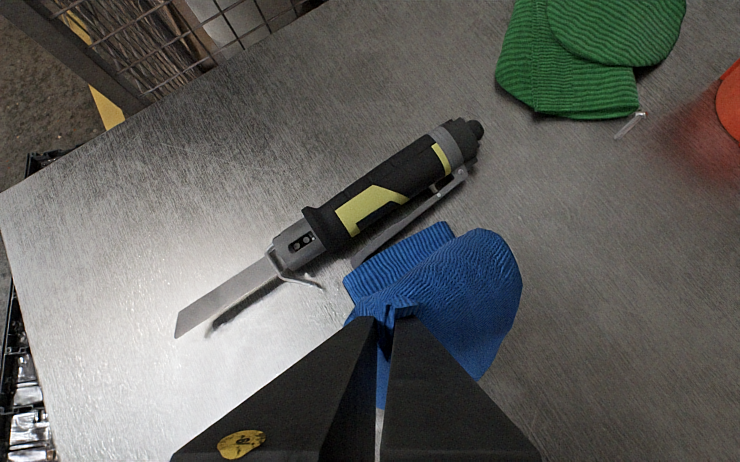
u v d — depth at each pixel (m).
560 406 0.220
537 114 0.273
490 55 0.291
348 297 0.255
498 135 0.272
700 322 0.222
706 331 0.220
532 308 0.237
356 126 0.291
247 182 0.291
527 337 0.233
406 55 0.302
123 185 0.306
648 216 0.243
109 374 0.264
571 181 0.256
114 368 0.265
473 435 0.051
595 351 0.226
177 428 0.248
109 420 0.255
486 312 0.168
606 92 0.258
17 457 1.039
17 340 1.138
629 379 0.219
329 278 0.261
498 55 0.290
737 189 0.239
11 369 1.116
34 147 1.517
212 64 1.497
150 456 0.245
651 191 0.247
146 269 0.283
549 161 0.262
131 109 0.605
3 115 1.589
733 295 0.224
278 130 0.300
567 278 0.239
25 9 0.439
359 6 0.323
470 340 0.176
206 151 0.304
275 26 1.069
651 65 0.260
